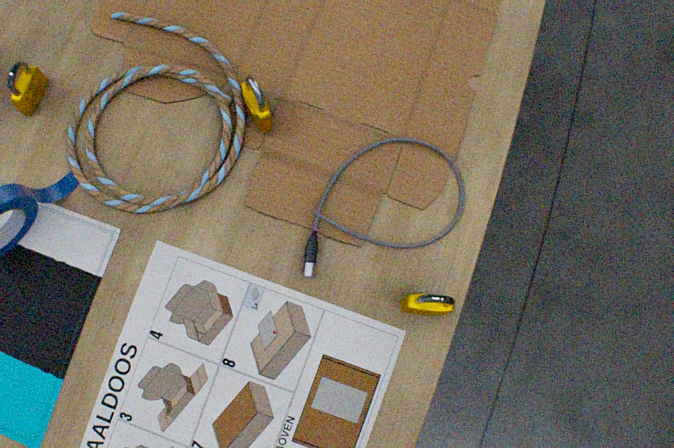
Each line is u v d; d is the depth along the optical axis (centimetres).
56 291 69.2
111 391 67.8
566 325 154.7
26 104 69.9
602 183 160.1
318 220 69.8
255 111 67.8
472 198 71.1
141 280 69.5
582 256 157.2
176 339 68.6
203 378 68.1
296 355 68.5
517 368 153.1
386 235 70.4
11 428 67.0
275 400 67.8
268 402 67.8
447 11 74.3
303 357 68.5
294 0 74.2
